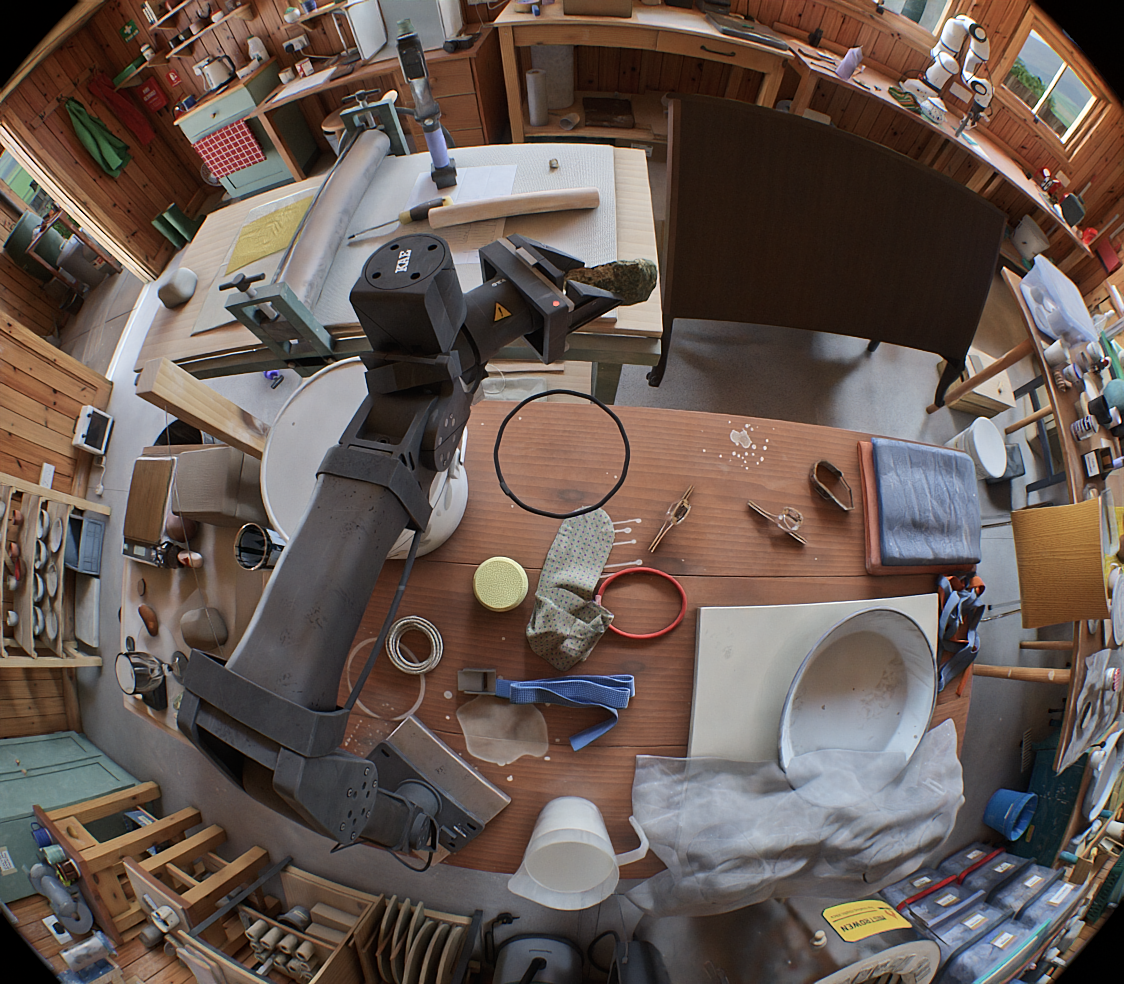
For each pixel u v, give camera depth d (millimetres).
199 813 1178
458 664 551
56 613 1086
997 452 1180
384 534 250
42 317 1762
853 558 561
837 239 859
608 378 725
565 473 600
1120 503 616
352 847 1191
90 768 969
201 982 343
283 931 738
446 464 307
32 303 1562
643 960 729
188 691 155
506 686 540
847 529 570
